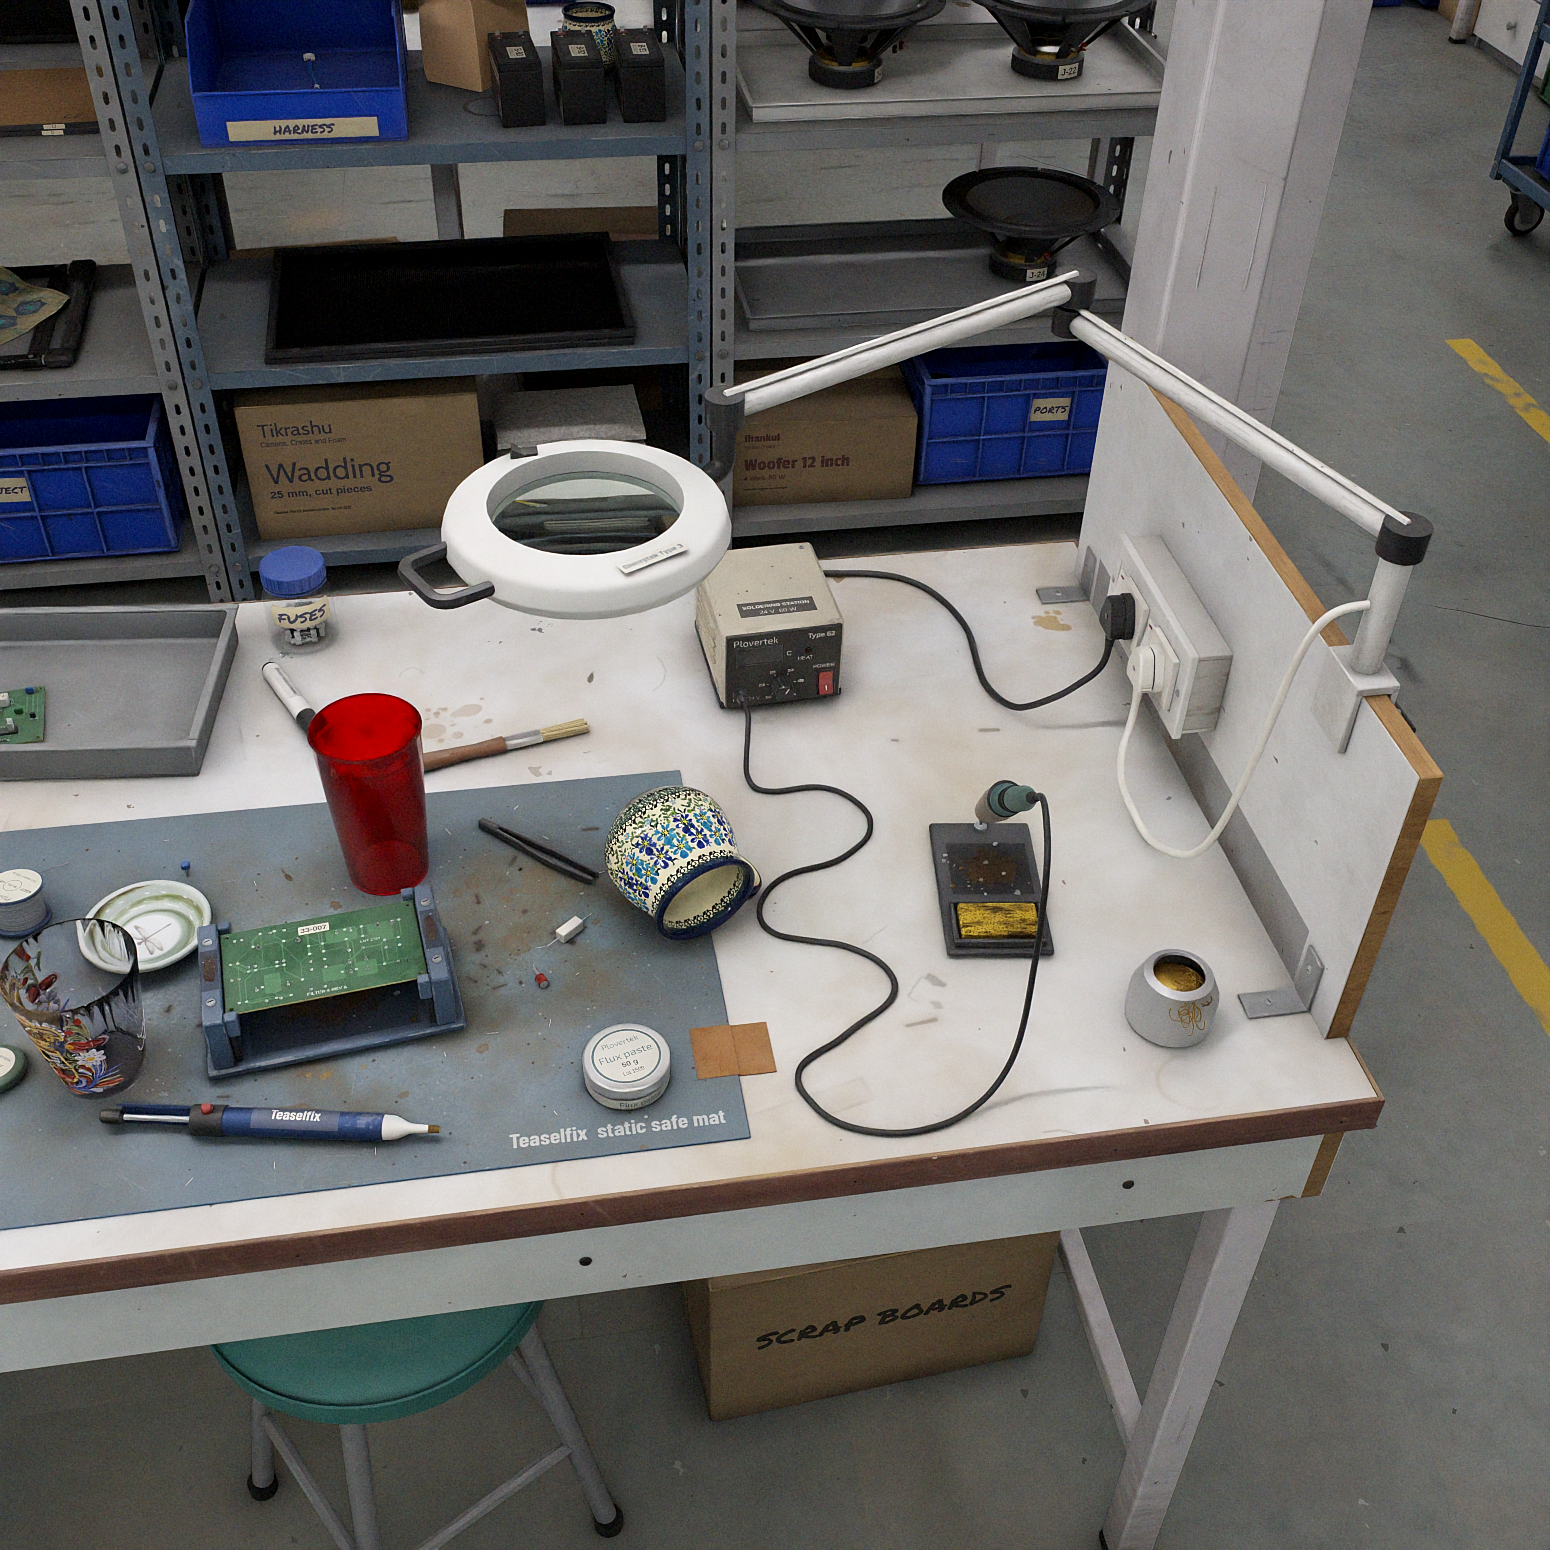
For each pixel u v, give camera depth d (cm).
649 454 118.3
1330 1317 199.1
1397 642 302.6
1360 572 319.4
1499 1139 219.4
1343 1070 124.5
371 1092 120.6
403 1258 117.1
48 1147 116.4
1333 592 314.1
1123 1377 173.6
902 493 312.1
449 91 270.2
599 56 256.4
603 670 159.1
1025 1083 122.9
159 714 152.0
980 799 133.5
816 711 155.2
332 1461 183.0
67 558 291.1
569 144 256.4
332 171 455.4
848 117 264.8
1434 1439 187.9
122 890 132.1
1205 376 168.1
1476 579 318.5
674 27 287.8
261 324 283.5
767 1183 116.5
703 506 113.3
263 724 151.9
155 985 127.8
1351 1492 183.0
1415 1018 234.9
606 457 118.3
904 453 306.8
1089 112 269.9
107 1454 183.0
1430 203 456.7
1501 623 307.8
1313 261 426.2
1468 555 324.8
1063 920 135.6
